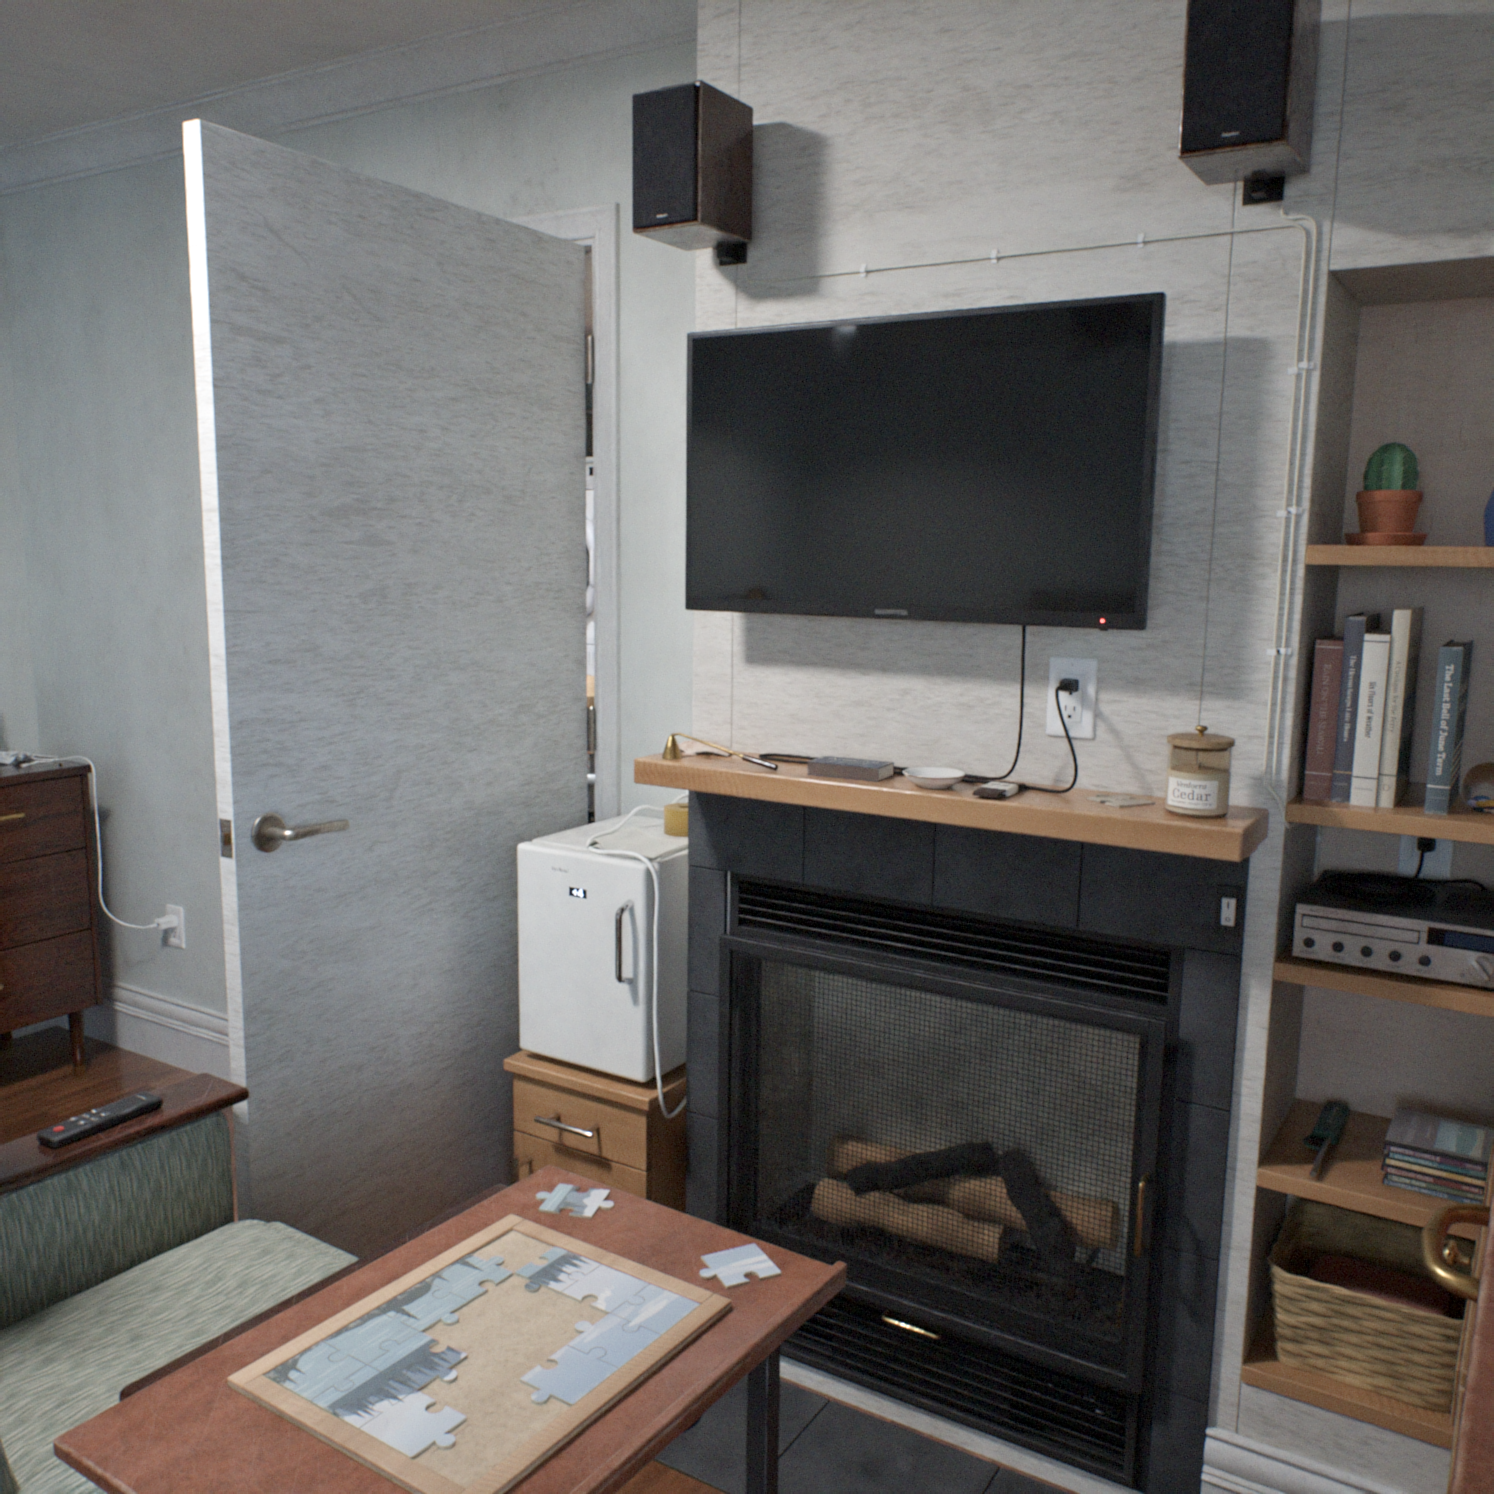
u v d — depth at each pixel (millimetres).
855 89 1976
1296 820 1774
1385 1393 1842
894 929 2274
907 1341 2204
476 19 2587
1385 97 1617
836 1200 2302
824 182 2021
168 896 3643
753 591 2056
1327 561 1714
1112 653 1880
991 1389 2132
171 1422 1147
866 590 1953
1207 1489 1945
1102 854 1913
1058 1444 2082
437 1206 2500
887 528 1923
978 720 2000
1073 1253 2117
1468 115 1574
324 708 2151
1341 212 1658
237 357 1947
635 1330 1277
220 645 1977
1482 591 1880
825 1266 1408
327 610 2138
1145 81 1760
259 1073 2103
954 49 1890
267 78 2923
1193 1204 1907
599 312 2626
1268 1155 1903
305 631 2103
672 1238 1461
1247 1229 1883
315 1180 2227
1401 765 1798
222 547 1954
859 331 1907
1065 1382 2057
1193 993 1869
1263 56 1504
